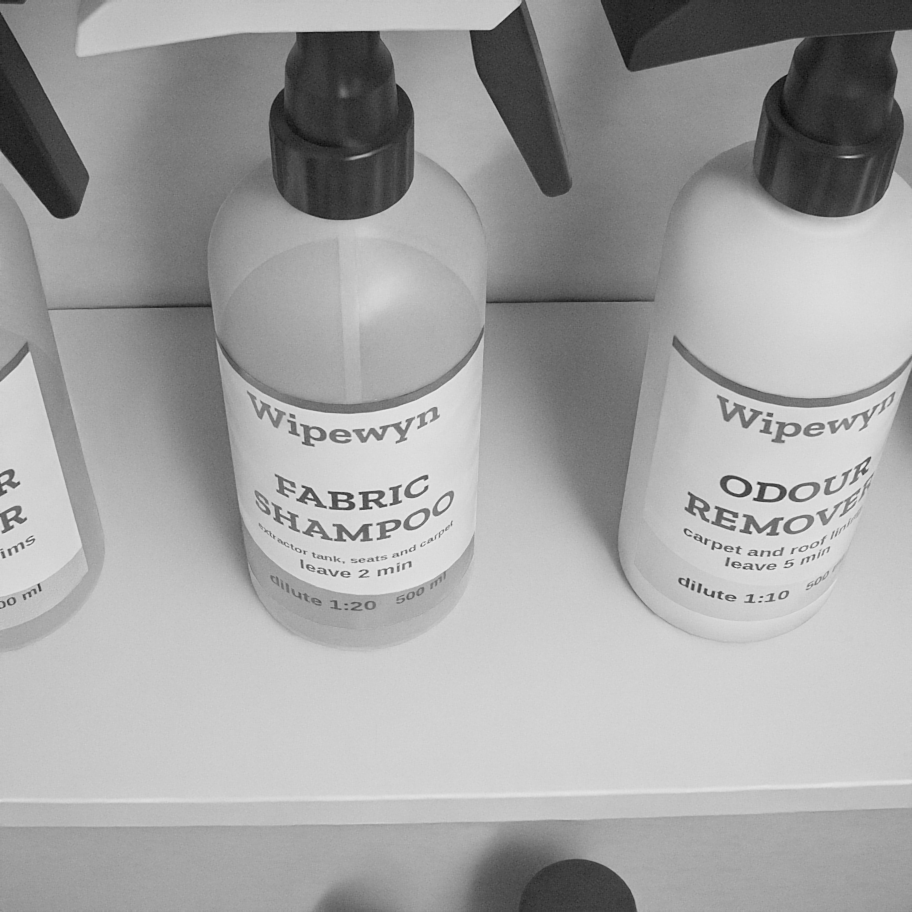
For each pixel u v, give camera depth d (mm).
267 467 457
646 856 997
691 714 509
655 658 521
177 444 571
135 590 534
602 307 613
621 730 505
